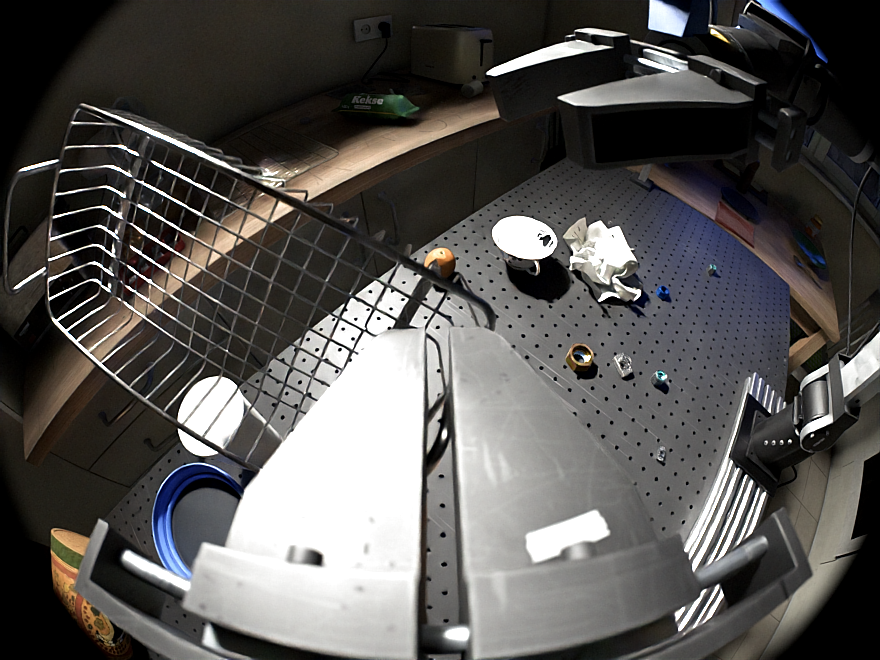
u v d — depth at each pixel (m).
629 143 0.099
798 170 0.788
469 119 0.675
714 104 0.068
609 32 0.115
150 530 0.301
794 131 0.057
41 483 0.289
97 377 0.328
